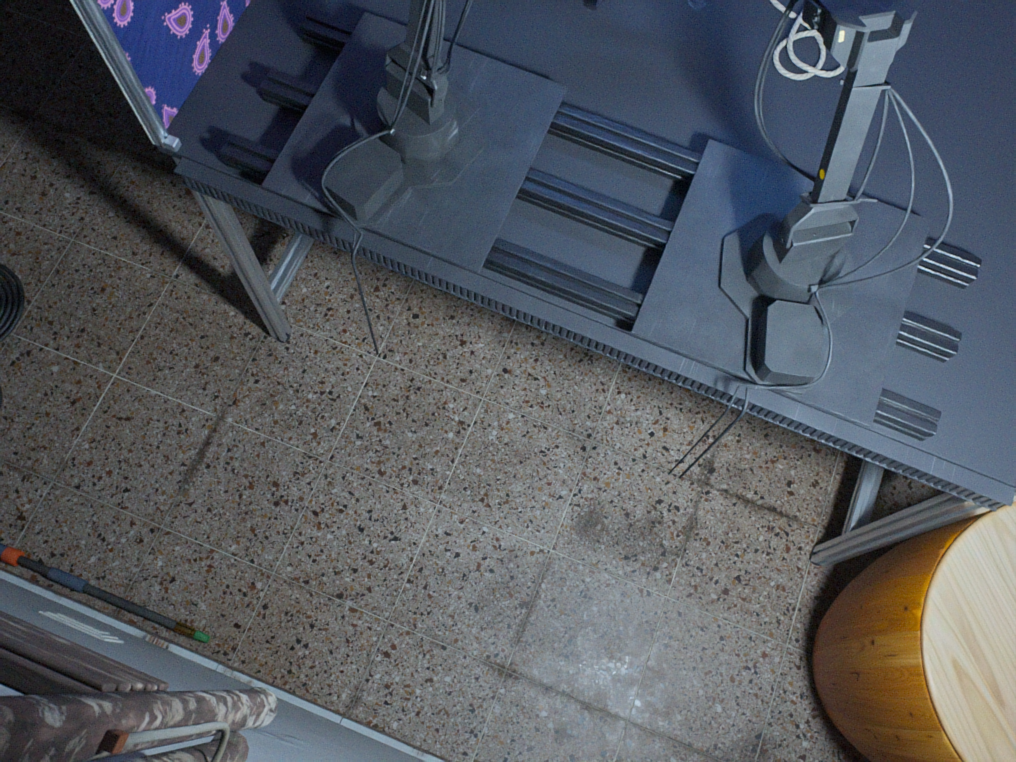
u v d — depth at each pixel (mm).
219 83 1516
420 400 2253
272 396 2244
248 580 2091
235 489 2162
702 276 1370
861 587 1752
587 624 2082
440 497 2172
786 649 2078
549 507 2172
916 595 1490
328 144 1428
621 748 1994
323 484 2173
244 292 2338
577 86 1537
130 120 2503
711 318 1347
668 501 2186
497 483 2187
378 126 1380
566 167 1482
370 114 1439
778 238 1277
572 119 1474
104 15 1204
